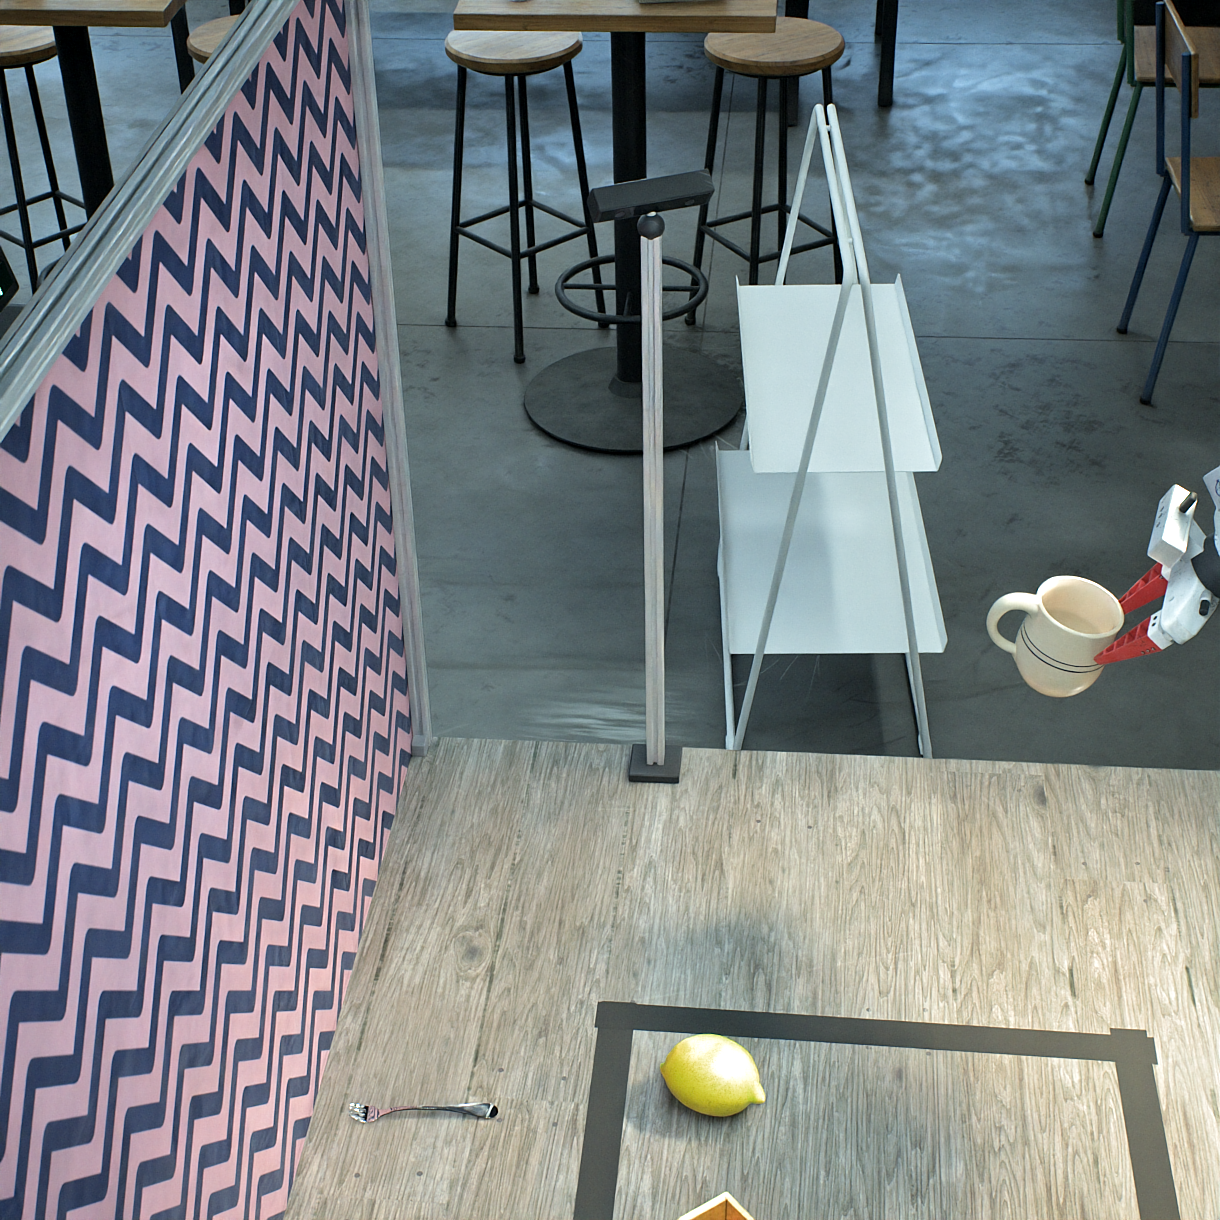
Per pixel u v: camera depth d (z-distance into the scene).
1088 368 4.997
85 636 1.297
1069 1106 1.974
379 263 2.112
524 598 4.228
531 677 3.998
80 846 1.303
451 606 4.210
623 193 1.991
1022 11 7.205
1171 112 6.374
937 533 4.394
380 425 2.198
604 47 7.014
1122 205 5.798
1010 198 5.861
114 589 1.350
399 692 2.360
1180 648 4.023
